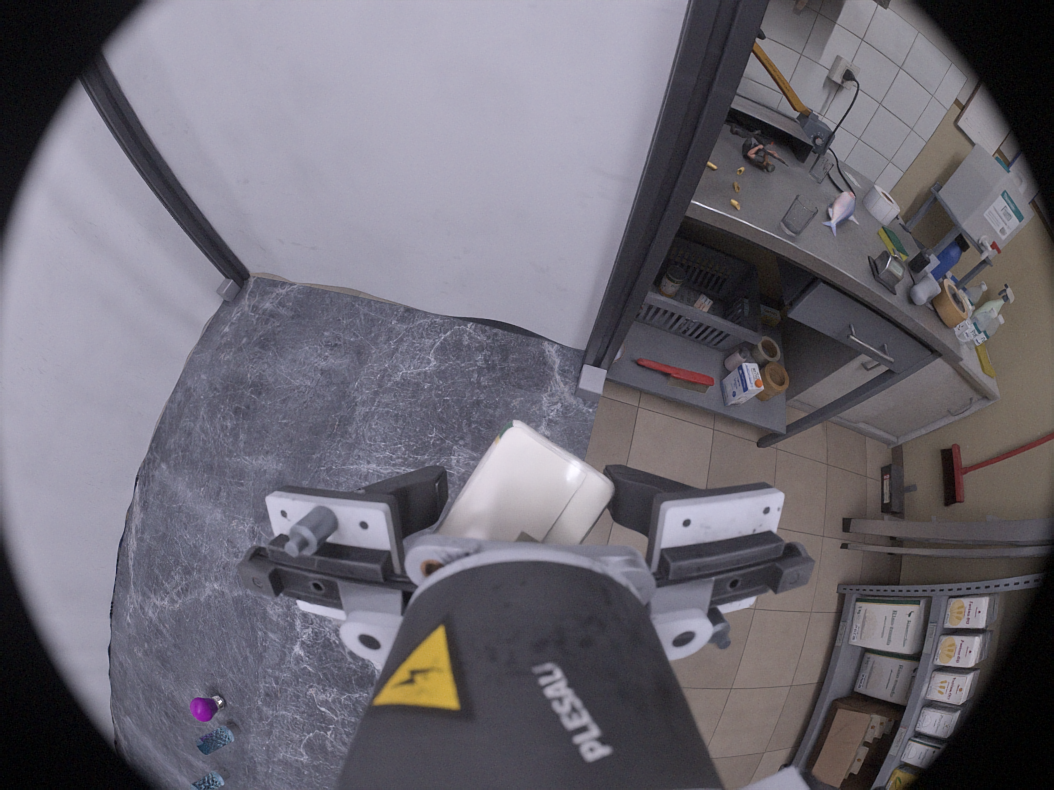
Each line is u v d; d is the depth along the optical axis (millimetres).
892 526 773
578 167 266
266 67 187
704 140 170
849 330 531
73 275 211
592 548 70
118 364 348
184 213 385
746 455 1193
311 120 254
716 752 709
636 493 132
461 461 469
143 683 232
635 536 1080
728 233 490
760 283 1274
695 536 86
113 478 352
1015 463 395
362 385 511
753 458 1188
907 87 310
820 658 827
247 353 532
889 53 268
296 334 549
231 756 222
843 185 556
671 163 202
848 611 825
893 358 519
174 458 441
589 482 135
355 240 442
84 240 212
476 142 272
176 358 497
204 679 284
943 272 549
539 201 319
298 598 79
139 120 203
